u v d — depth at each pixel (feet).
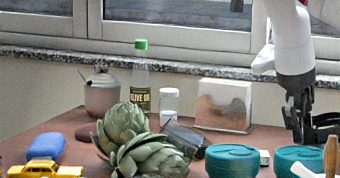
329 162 3.647
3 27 6.557
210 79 5.664
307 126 4.776
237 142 5.363
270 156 5.070
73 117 5.799
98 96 5.721
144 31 6.254
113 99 5.776
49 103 6.491
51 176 4.174
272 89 5.974
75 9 6.347
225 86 5.563
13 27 6.534
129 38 6.304
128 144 4.054
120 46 6.323
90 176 4.468
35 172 4.170
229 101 5.587
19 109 6.579
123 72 6.242
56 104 6.477
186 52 6.197
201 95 5.640
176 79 6.146
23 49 6.351
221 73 5.919
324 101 5.900
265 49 4.662
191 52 6.187
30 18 6.470
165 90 5.563
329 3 4.077
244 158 4.291
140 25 6.247
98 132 4.493
